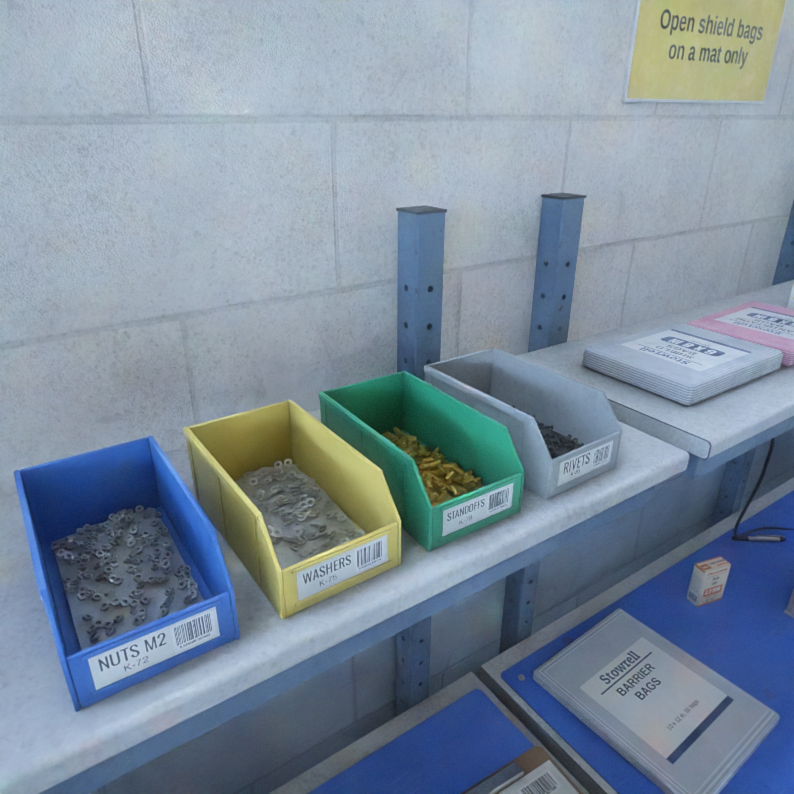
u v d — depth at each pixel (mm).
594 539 1404
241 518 471
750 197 1282
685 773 960
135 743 378
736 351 864
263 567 453
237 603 460
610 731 1026
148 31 587
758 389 818
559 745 1031
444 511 506
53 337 631
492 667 1177
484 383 758
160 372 707
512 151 885
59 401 656
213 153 658
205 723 432
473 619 1239
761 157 1254
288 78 675
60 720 371
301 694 1028
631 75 957
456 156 834
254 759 1017
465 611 1214
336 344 829
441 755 1013
